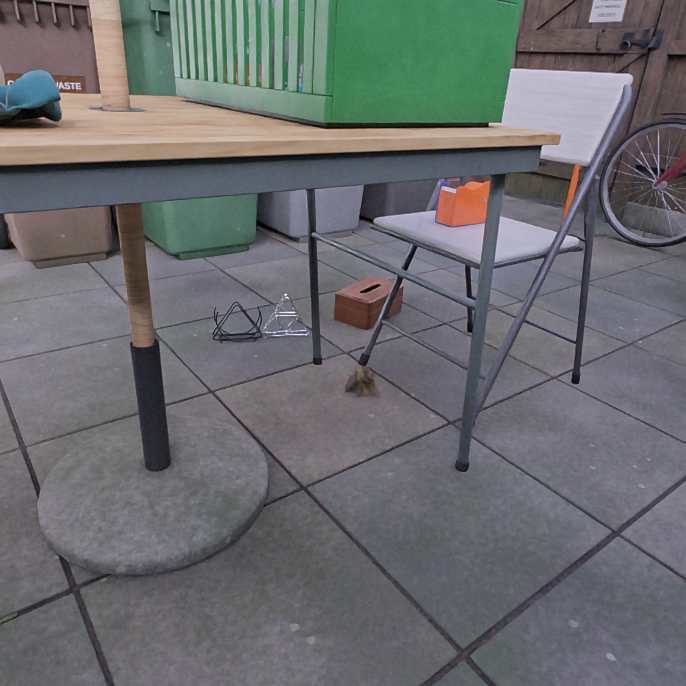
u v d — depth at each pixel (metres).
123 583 0.921
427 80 0.784
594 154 1.246
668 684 0.820
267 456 1.243
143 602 0.892
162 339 1.739
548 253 1.276
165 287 2.125
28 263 2.274
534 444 1.345
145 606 0.885
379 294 1.906
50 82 0.535
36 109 0.576
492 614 0.910
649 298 2.339
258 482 1.101
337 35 0.674
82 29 1.953
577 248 1.366
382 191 3.011
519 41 3.797
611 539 1.084
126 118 0.693
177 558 0.933
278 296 2.110
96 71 2.038
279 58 0.761
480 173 0.830
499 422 1.423
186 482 1.056
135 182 0.536
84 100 0.917
